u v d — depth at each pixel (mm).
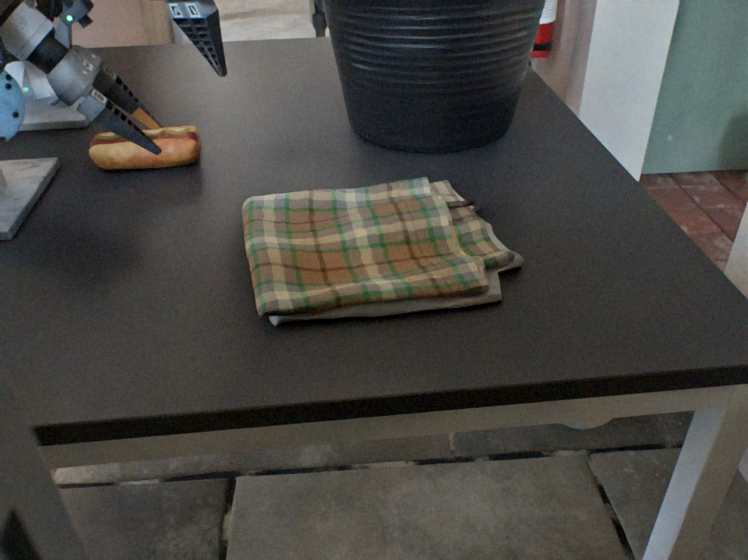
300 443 615
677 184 2435
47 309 689
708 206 2288
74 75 830
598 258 747
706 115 2378
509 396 593
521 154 976
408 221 757
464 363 610
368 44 891
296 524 1295
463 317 665
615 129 2223
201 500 1344
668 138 2419
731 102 2357
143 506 1335
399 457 1424
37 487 145
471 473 1386
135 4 2043
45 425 558
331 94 1199
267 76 1288
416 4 828
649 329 644
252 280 680
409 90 912
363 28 880
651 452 1422
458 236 762
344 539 1266
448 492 1349
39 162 951
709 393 632
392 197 831
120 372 609
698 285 702
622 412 635
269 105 1160
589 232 793
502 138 1024
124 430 569
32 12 825
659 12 2016
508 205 851
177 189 905
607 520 1289
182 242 792
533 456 1426
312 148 1007
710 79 2303
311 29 4254
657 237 781
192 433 594
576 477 1373
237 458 1430
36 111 1111
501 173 926
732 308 669
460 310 674
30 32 821
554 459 1412
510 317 664
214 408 569
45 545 147
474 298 669
